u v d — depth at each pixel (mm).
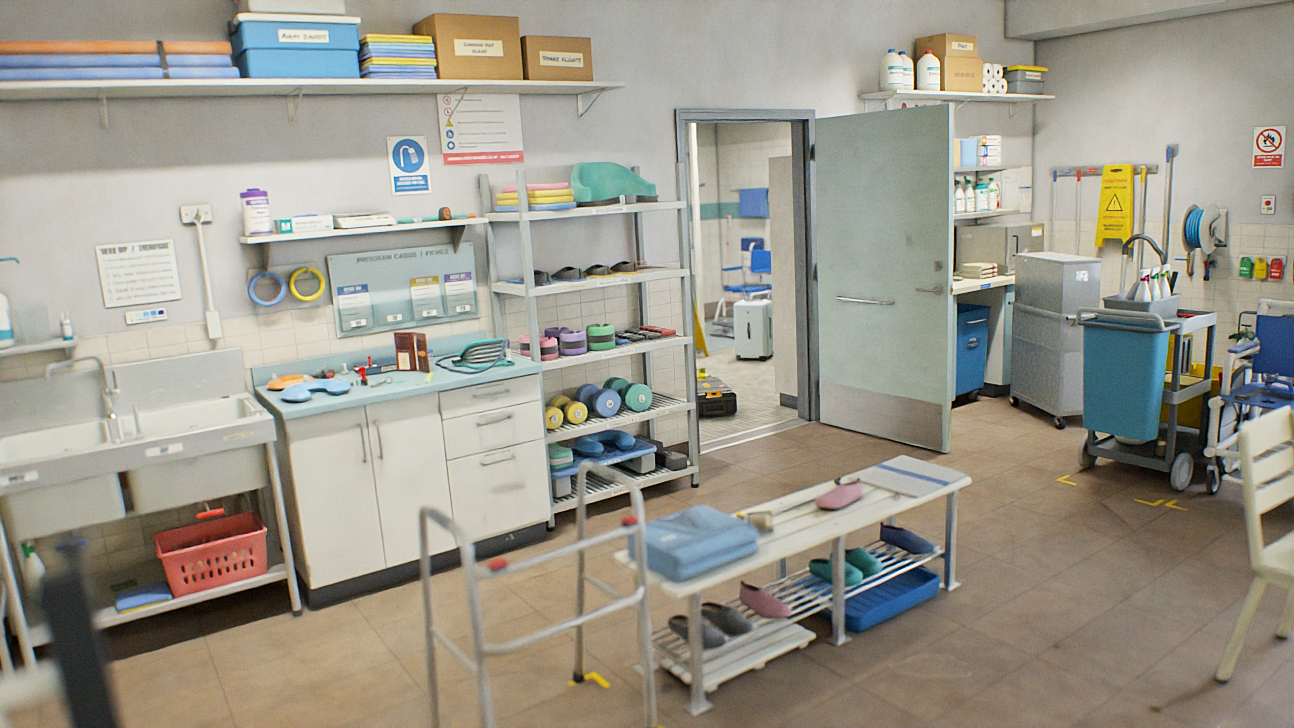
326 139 3941
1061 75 6764
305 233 3727
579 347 4337
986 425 5685
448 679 3061
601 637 3298
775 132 9576
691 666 2784
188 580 3368
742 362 8092
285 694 3006
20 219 3310
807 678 2940
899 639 3148
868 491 3397
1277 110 5544
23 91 3057
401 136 4131
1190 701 2639
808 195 5710
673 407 4691
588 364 4913
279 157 3836
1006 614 3267
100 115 3417
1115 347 4275
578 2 4564
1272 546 2690
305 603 3704
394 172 4137
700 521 2925
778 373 6458
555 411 4369
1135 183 6427
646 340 4627
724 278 10739
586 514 4561
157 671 3188
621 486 4577
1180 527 3914
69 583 1064
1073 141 6779
